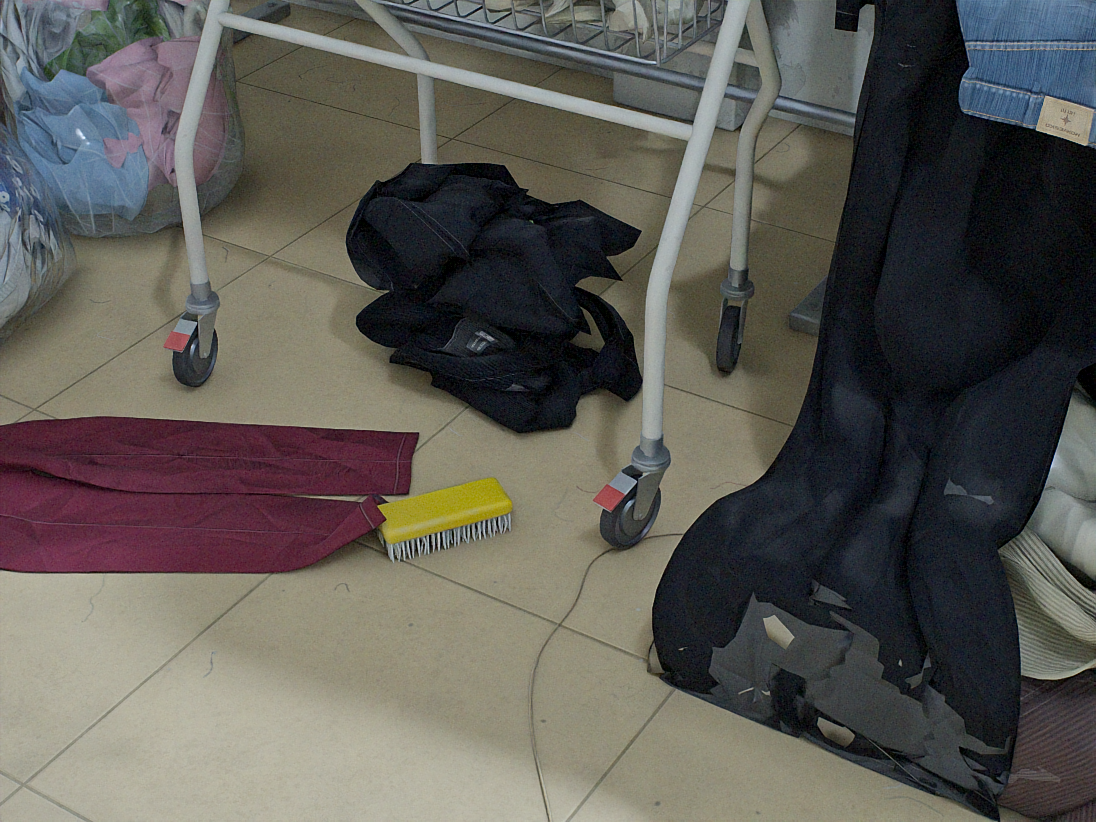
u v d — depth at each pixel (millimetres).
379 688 1478
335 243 2147
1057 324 1352
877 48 1391
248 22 1711
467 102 2503
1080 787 1285
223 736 1430
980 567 1296
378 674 1493
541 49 2251
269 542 1641
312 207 2229
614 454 1765
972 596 1296
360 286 2056
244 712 1454
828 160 2336
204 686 1481
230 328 1978
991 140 1296
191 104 1739
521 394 1780
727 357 1851
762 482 1488
